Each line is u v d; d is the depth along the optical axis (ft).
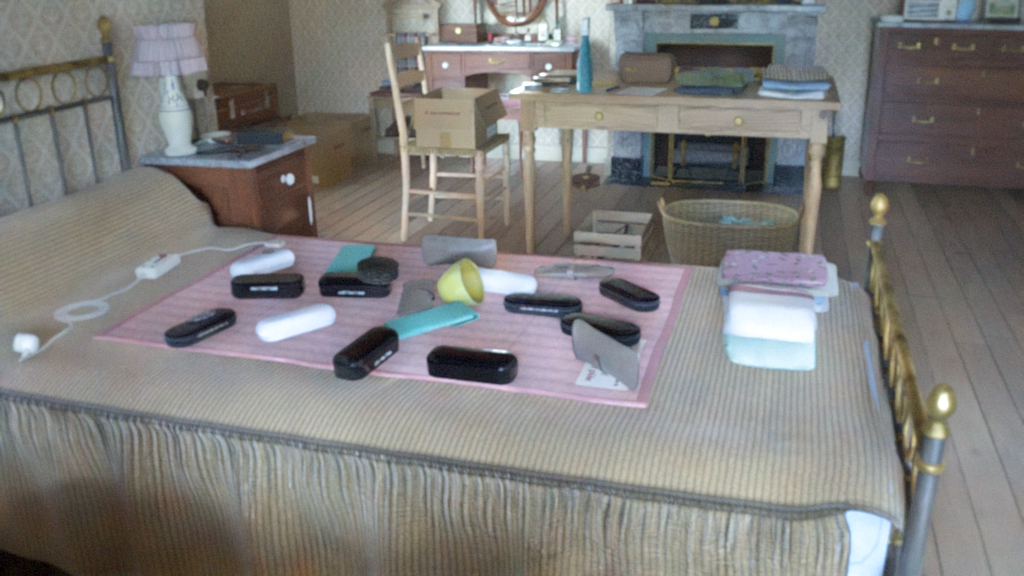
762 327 5.058
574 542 4.390
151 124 8.789
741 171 16.523
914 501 3.767
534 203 11.720
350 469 4.642
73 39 7.691
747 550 4.116
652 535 4.219
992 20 14.468
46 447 5.238
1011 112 14.723
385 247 7.410
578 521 4.360
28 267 6.223
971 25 14.407
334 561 4.962
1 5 6.917
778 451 4.232
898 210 14.986
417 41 13.829
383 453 4.510
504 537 4.505
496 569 4.623
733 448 4.266
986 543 6.458
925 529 3.775
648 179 17.262
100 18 7.818
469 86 17.788
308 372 5.235
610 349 4.954
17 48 7.116
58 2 7.482
